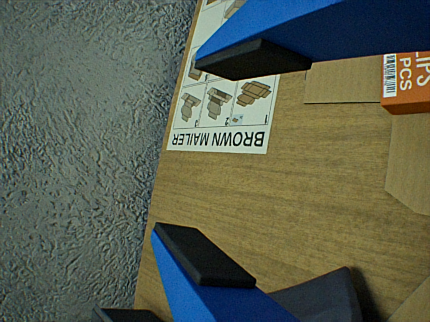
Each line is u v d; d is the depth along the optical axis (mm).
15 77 342
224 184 342
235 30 64
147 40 452
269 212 291
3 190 338
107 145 424
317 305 192
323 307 189
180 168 406
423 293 177
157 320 363
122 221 439
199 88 413
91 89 407
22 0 334
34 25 350
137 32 442
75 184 398
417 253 191
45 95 369
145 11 447
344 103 258
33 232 362
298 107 293
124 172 440
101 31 409
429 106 191
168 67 475
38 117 365
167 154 435
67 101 388
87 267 407
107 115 423
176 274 63
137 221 453
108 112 423
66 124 389
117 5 420
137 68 446
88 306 404
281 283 264
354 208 233
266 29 52
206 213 352
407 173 206
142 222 457
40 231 368
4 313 325
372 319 200
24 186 356
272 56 59
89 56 402
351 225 232
